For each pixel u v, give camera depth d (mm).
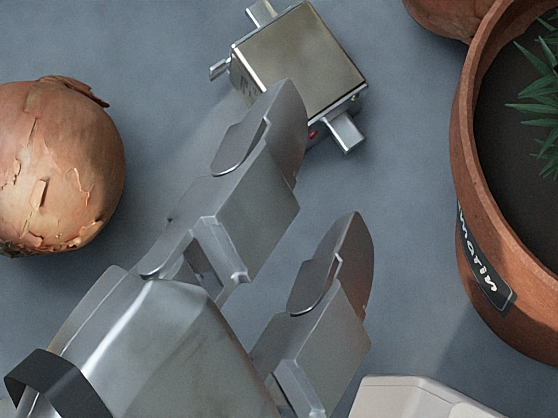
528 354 639
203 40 695
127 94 679
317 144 679
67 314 633
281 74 659
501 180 563
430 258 661
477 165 538
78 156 590
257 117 489
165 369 427
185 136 673
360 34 705
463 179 547
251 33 666
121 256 647
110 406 418
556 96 580
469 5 653
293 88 513
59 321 632
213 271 456
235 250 455
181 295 434
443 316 651
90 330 429
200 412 435
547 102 473
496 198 559
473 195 539
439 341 646
